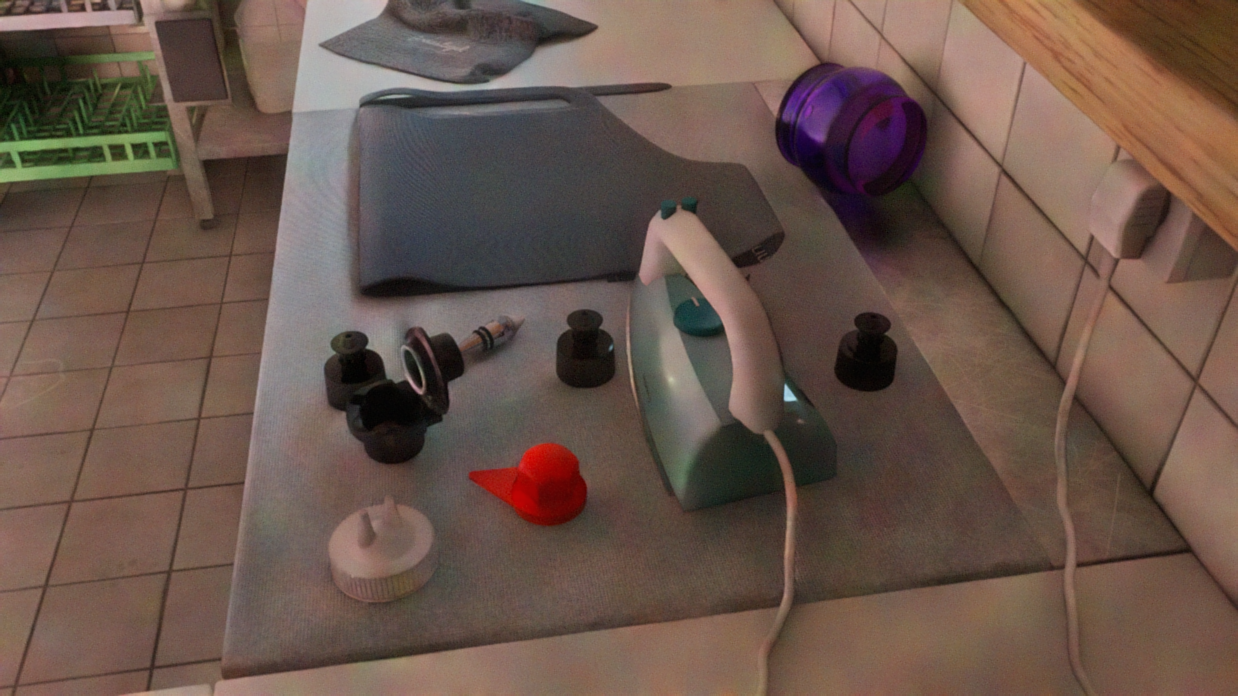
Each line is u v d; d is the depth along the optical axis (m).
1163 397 0.792
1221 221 0.216
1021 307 0.980
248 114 2.828
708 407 0.767
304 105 1.315
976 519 0.788
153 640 1.817
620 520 0.786
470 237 1.064
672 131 1.257
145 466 2.137
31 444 2.185
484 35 1.448
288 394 0.893
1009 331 0.970
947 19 1.068
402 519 0.755
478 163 1.184
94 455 2.161
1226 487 0.735
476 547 0.766
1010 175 0.982
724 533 0.777
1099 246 0.853
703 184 1.138
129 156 2.688
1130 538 0.780
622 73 1.390
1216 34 0.242
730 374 0.794
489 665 0.694
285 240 1.074
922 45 1.127
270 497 0.803
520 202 1.115
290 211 1.117
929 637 0.713
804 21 1.475
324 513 0.790
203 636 1.824
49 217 2.856
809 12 1.452
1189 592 0.742
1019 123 0.953
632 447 0.846
